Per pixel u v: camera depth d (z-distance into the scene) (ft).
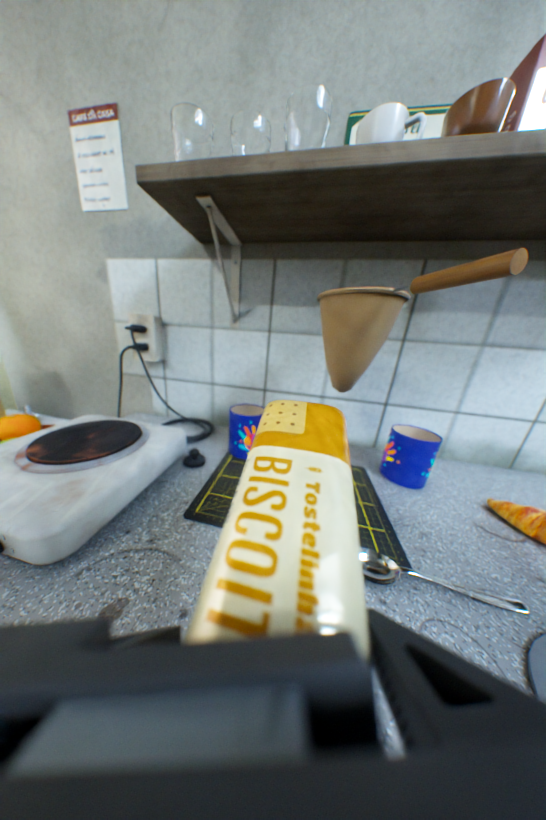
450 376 1.488
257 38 1.192
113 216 1.650
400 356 1.517
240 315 1.669
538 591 0.757
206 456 1.466
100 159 1.540
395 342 1.498
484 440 1.564
